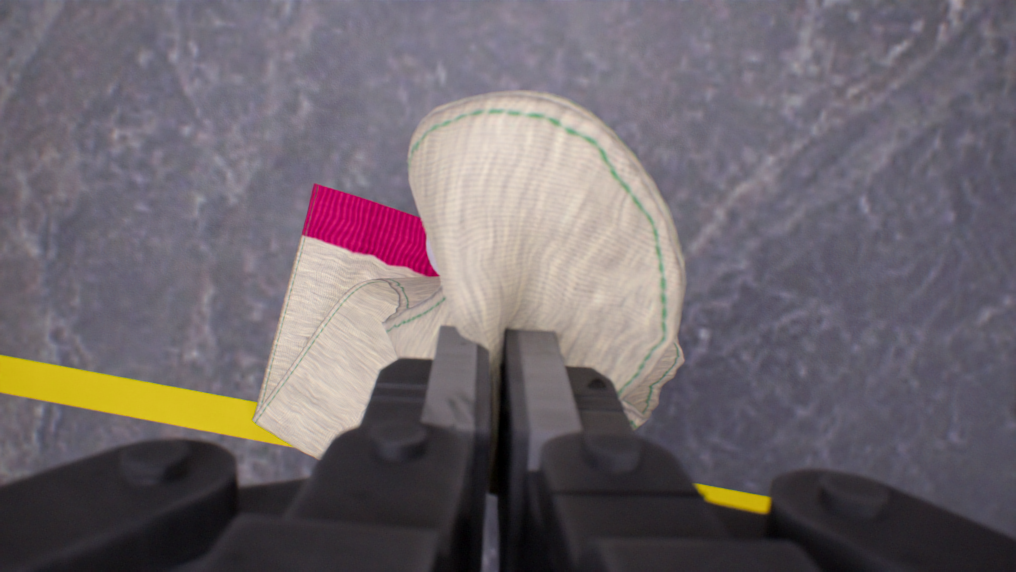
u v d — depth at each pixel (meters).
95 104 0.304
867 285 0.289
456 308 0.101
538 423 0.079
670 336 0.108
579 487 0.064
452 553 0.058
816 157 0.284
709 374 0.298
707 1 0.280
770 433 0.299
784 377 0.295
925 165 0.282
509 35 0.288
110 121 0.304
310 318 0.305
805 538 0.061
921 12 0.275
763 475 0.301
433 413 0.080
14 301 0.317
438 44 0.290
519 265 0.104
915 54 0.277
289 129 0.299
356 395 0.304
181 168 0.304
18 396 0.322
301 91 0.296
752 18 0.280
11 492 0.059
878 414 0.294
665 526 0.059
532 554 0.070
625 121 0.288
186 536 0.059
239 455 0.317
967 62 0.276
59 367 0.319
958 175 0.281
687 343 0.297
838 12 0.277
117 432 0.321
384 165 0.297
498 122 0.098
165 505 0.058
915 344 0.290
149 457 0.062
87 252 0.312
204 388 0.315
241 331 0.311
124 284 0.312
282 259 0.305
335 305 0.296
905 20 0.276
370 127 0.296
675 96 0.286
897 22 0.276
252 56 0.296
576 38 0.286
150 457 0.062
